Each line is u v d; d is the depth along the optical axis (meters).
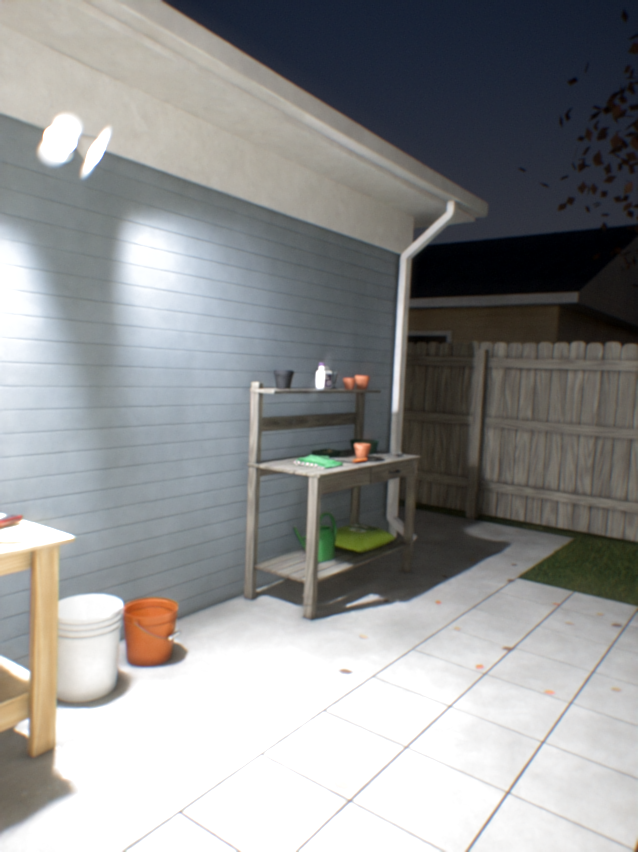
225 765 2.349
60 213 2.876
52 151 2.807
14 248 2.725
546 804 2.223
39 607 2.322
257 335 3.984
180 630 3.501
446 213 4.989
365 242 4.865
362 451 4.290
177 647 3.292
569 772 2.406
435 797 2.226
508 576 4.695
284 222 4.099
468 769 2.390
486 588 4.407
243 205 3.791
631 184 6.371
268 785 2.248
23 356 2.794
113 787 2.211
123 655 3.183
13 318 2.745
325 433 4.665
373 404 5.171
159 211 3.307
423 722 2.689
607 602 4.249
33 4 2.446
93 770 2.297
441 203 4.956
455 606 4.038
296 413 4.369
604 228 8.953
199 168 3.472
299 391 3.985
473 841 2.036
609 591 4.485
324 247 4.462
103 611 2.989
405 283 5.243
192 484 3.652
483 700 2.893
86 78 2.906
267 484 4.186
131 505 3.322
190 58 2.850
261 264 3.959
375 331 5.099
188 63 2.883
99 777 2.261
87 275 3.007
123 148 3.085
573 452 6.029
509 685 3.045
